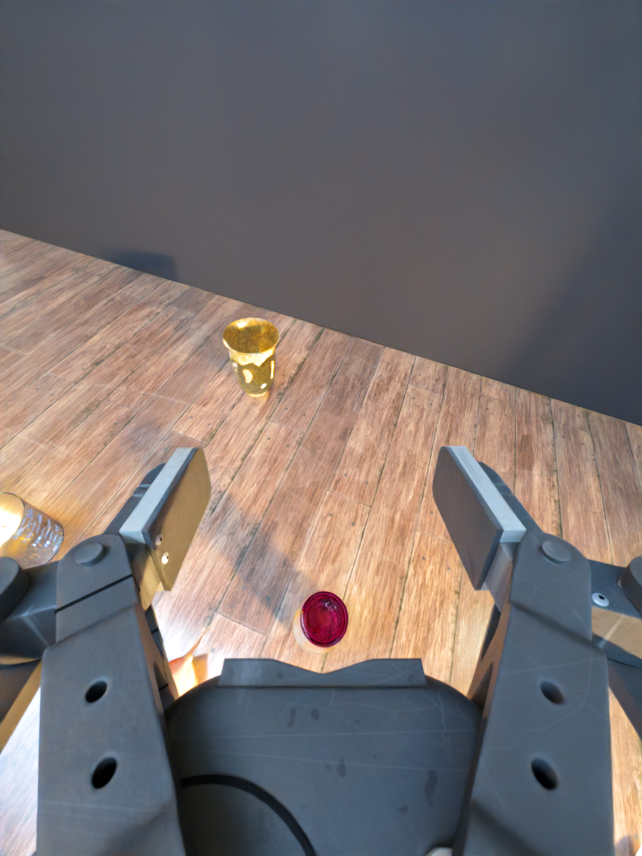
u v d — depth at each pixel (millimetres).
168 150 507
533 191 386
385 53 345
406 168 415
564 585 58
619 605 59
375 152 414
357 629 350
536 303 478
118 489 423
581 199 375
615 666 63
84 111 508
